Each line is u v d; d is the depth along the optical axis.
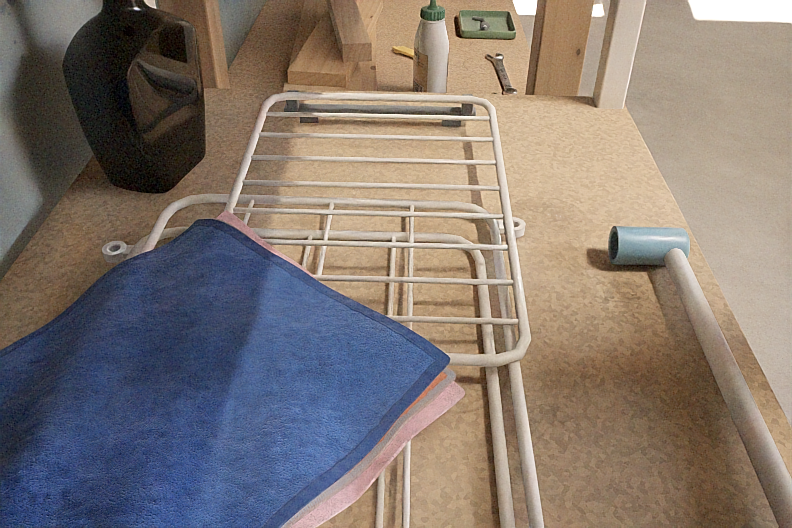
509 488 0.390
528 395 0.453
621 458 0.414
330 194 0.639
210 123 0.747
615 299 0.528
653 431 0.430
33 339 0.479
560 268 0.557
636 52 1.725
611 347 0.488
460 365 0.452
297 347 0.446
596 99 0.789
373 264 0.559
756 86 1.576
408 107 0.736
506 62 1.197
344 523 0.379
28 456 0.383
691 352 0.484
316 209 0.569
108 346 0.452
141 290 0.493
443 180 0.660
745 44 1.783
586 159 0.695
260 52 1.222
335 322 0.463
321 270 0.533
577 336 0.496
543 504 0.390
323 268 0.554
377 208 0.622
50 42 0.642
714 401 0.450
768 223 1.143
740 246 1.092
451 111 0.731
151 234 0.561
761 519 0.383
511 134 0.734
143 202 0.626
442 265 0.558
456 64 1.188
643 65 1.661
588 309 0.519
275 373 0.436
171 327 0.461
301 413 0.415
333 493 0.380
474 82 1.130
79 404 0.415
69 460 0.385
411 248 0.556
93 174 0.663
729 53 1.731
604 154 0.703
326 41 1.154
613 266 0.560
